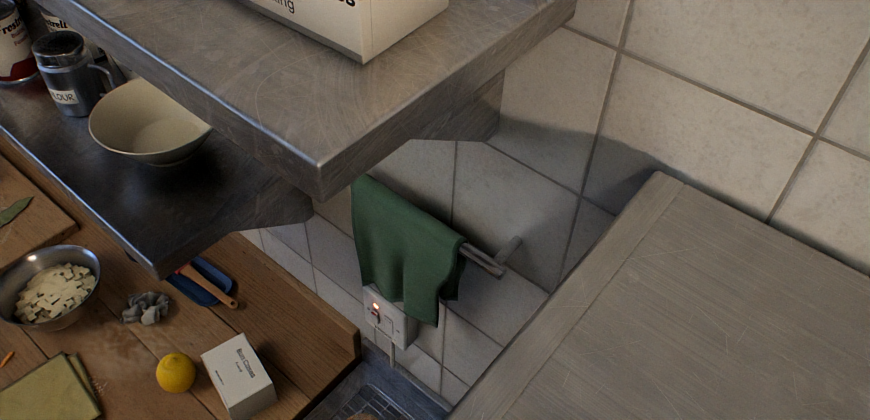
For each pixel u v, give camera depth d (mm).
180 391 1066
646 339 379
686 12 433
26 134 831
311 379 1122
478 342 866
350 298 1072
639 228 441
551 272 681
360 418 1008
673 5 436
